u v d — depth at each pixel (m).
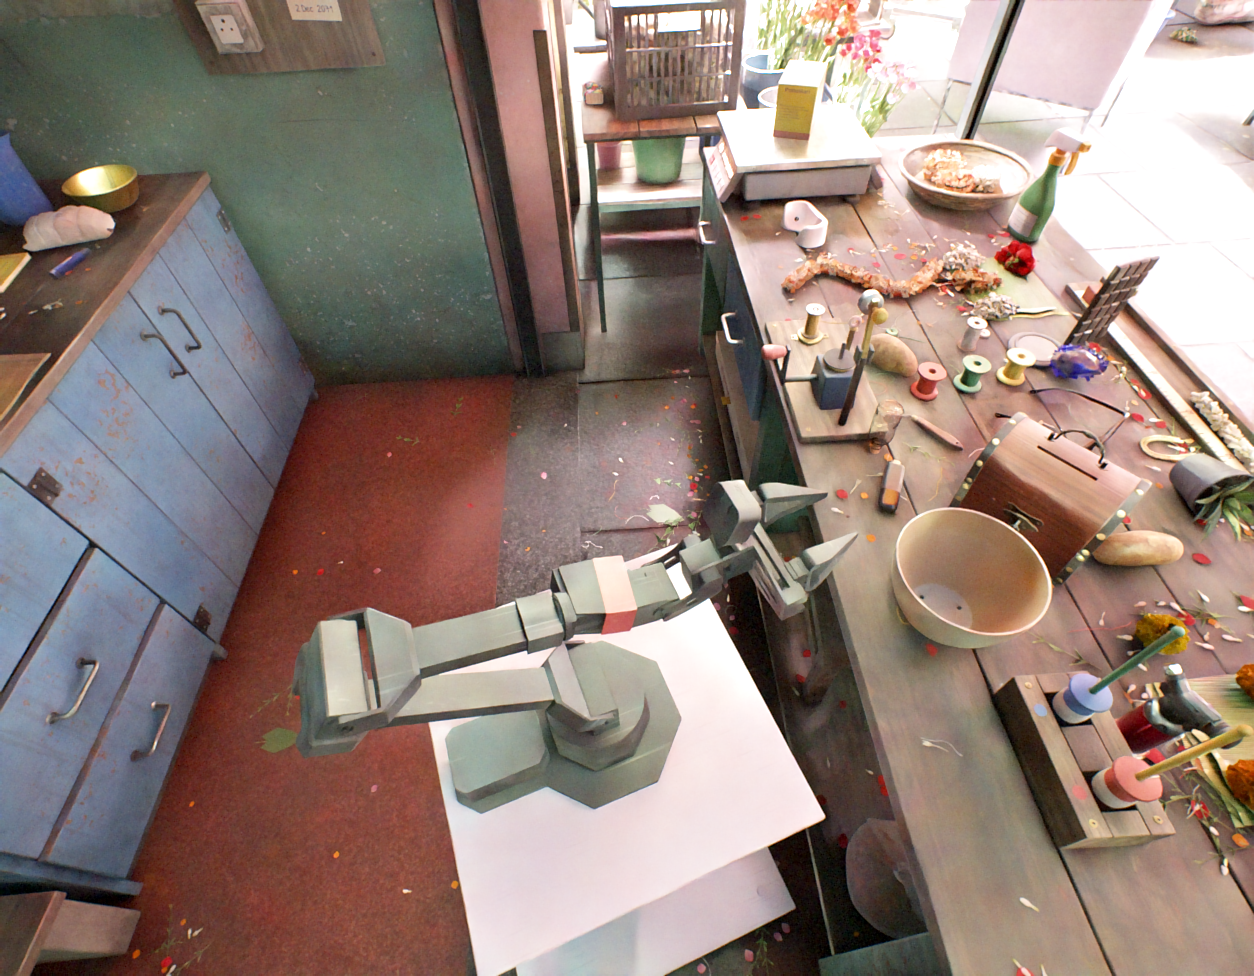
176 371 1.506
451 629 0.580
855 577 0.917
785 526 1.692
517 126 1.661
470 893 0.736
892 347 1.152
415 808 1.406
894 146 1.769
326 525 1.909
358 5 1.435
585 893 0.732
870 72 2.096
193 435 1.552
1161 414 1.094
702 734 0.840
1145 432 1.069
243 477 1.748
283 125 1.629
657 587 0.632
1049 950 0.640
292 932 1.272
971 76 3.072
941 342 1.235
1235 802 0.714
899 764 0.755
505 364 2.273
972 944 0.645
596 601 0.611
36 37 1.467
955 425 1.096
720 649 0.914
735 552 0.623
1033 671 0.820
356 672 0.541
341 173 1.729
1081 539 0.834
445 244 1.907
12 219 1.487
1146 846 0.694
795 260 1.423
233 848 1.371
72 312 1.274
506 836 0.772
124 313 1.357
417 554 1.831
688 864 0.746
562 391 2.233
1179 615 0.858
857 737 1.340
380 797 1.424
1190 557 0.915
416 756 1.477
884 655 0.841
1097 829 0.651
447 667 0.566
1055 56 2.823
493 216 1.848
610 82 2.089
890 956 0.840
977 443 1.069
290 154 1.684
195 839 1.385
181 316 1.478
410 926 1.270
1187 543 0.930
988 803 0.725
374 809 1.408
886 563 0.930
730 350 2.044
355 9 1.440
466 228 1.871
